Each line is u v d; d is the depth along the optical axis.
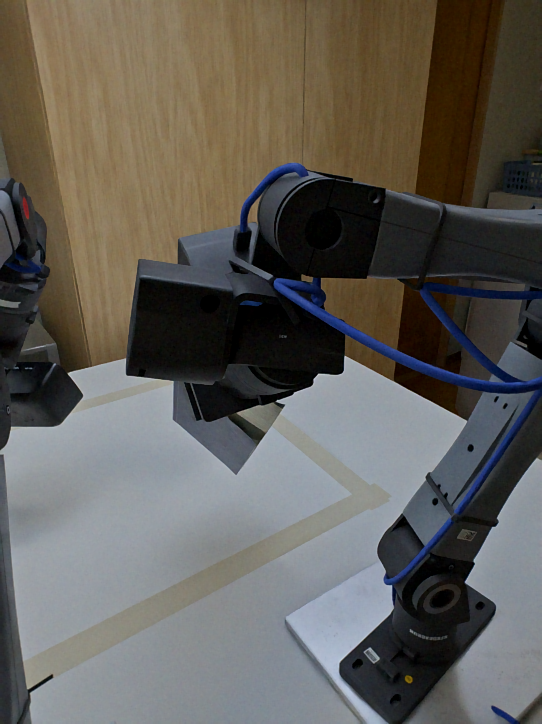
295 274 0.367
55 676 0.530
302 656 0.548
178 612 0.597
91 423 0.959
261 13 1.188
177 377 0.323
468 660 0.531
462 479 0.445
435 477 0.475
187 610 0.599
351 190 0.293
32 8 0.942
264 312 0.329
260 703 0.505
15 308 0.553
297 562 0.662
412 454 0.869
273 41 1.229
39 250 0.576
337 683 0.511
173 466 0.842
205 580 0.637
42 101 1.014
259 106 1.270
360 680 0.503
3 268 0.526
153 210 1.211
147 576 0.643
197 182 1.249
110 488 0.794
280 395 0.389
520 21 2.465
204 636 0.570
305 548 0.683
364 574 0.630
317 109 1.368
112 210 1.157
